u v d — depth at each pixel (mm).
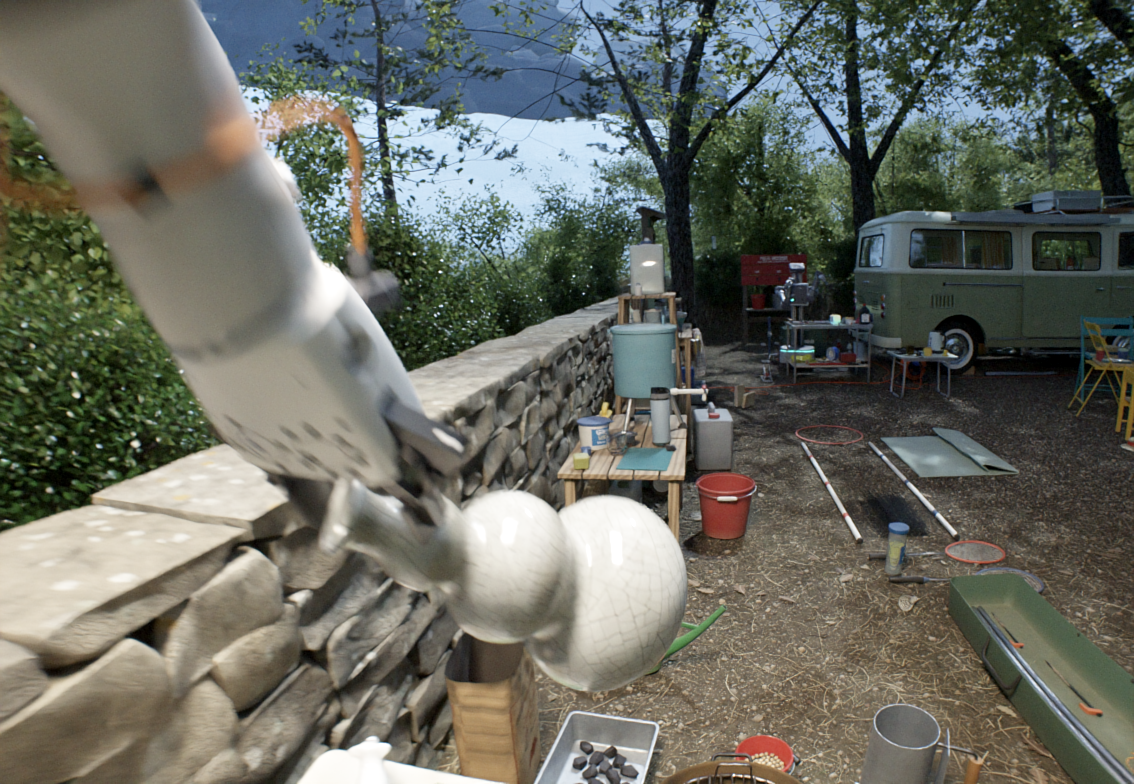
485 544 362
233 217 187
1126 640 1571
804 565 2412
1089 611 1730
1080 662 1434
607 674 373
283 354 222
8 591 580
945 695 1471
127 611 609
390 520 343
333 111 218
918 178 16319
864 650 1765
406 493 297
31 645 494
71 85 136
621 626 367
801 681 1668
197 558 732
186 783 653
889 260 6244
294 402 241
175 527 820
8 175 1879
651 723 1434
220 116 172
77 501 1395
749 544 2663
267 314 211
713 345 9921
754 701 1612
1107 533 2238
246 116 188
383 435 265
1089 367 6236
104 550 712
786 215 13258
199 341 204
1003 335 5950
